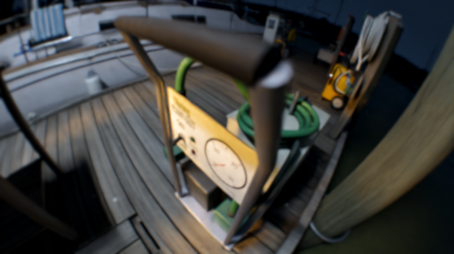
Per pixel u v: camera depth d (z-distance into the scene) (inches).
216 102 72.17
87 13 56.07
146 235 28.70
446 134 12.63
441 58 12.33
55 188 26.58
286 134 21.26
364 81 49.22
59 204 24.38
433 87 13.98
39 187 18.35
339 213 31.55
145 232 29.15
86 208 27.41
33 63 34.91
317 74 151.50
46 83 44.03
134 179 36.81
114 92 65.03
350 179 30.96
